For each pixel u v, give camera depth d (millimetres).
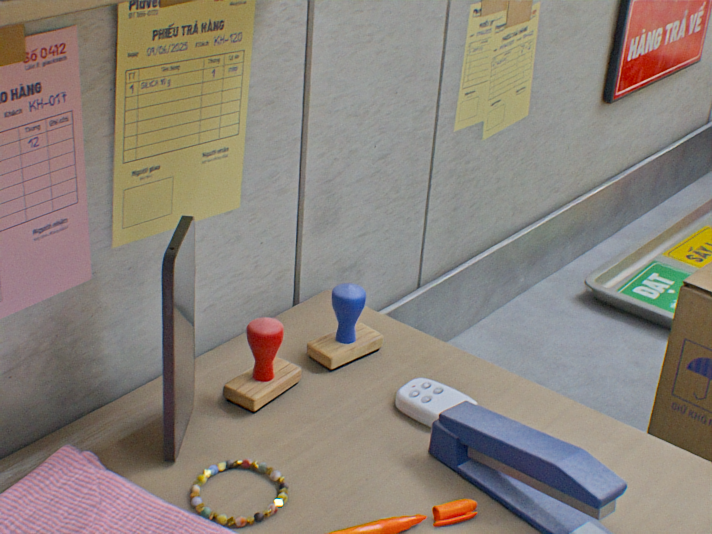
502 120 1231
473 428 810
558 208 1427
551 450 773
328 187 1024
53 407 845
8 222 750
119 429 854
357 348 951
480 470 826
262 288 998
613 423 904
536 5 1203
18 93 721
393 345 987
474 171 1225
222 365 941
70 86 752
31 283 784
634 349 1300
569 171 1415
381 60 1021
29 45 715
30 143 742
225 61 859
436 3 1059
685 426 1068
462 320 1297
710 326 1017
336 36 959
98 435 846
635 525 795
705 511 814
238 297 976
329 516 782
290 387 915
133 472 810
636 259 1481
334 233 1057
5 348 789
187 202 879
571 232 1454
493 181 1267
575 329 1332
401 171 1111
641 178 1579
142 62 794
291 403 899
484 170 1242
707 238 1568
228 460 819
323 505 792
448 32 1091
